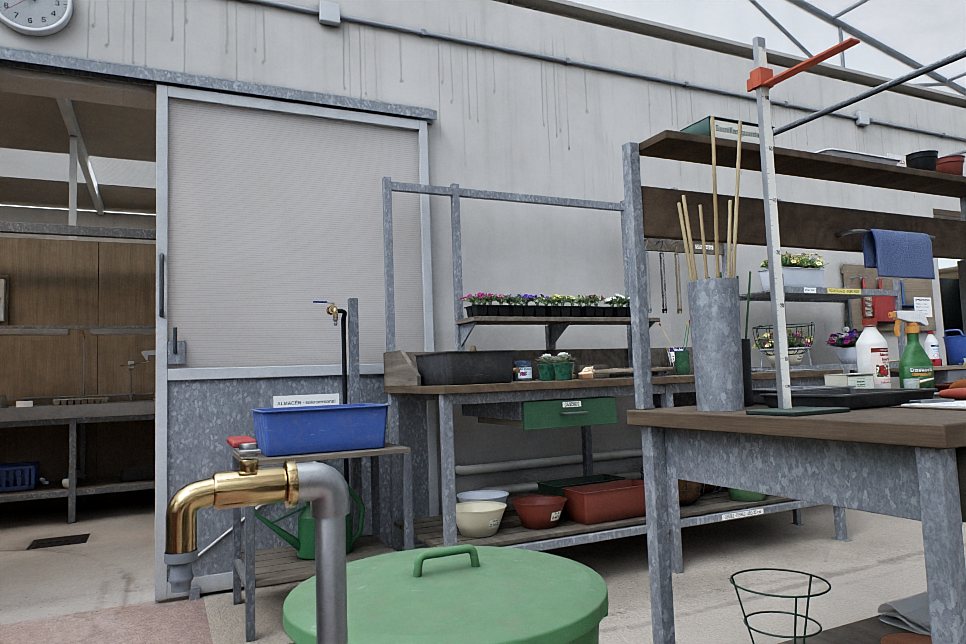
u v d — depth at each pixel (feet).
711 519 10.152
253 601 7.808
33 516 16.175
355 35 11.382
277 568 8.373
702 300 4.603
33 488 15.492
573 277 12.818
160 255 9.470
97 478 17.137
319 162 10.788
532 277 12.435
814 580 9.235
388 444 9.358
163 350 9.532
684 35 14.705
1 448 16.844
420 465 11.050
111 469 17.814
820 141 16.156
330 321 10.639
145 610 8.992
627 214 5.201
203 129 10.083
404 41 11.757
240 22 10.589
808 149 15.950
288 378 10.280
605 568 10.159
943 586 3.087
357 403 10.144
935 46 17.785
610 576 9.751
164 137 9.783
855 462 3.614
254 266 10.222
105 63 9.501
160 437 9.420
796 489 3.949
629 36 13.925
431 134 11.820
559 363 9.476
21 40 9.304
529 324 11.481
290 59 10.875
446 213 11.809
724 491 11.807
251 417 10.005
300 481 1.892
